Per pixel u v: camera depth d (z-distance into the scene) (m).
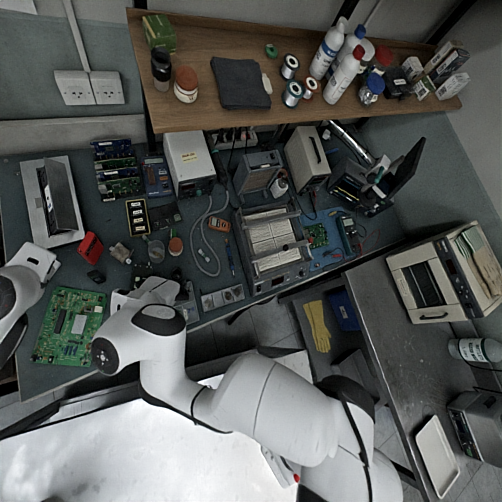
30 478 0.682
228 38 0.653
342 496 0.345
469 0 0.920
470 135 1.043
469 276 0.916
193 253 0.918
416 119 1.221
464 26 0.993
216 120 0.564
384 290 1.148
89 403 1.186
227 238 0.991
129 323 0.486
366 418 0.405
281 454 0.355
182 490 0.789
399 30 1.018
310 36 0.776
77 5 0.573
